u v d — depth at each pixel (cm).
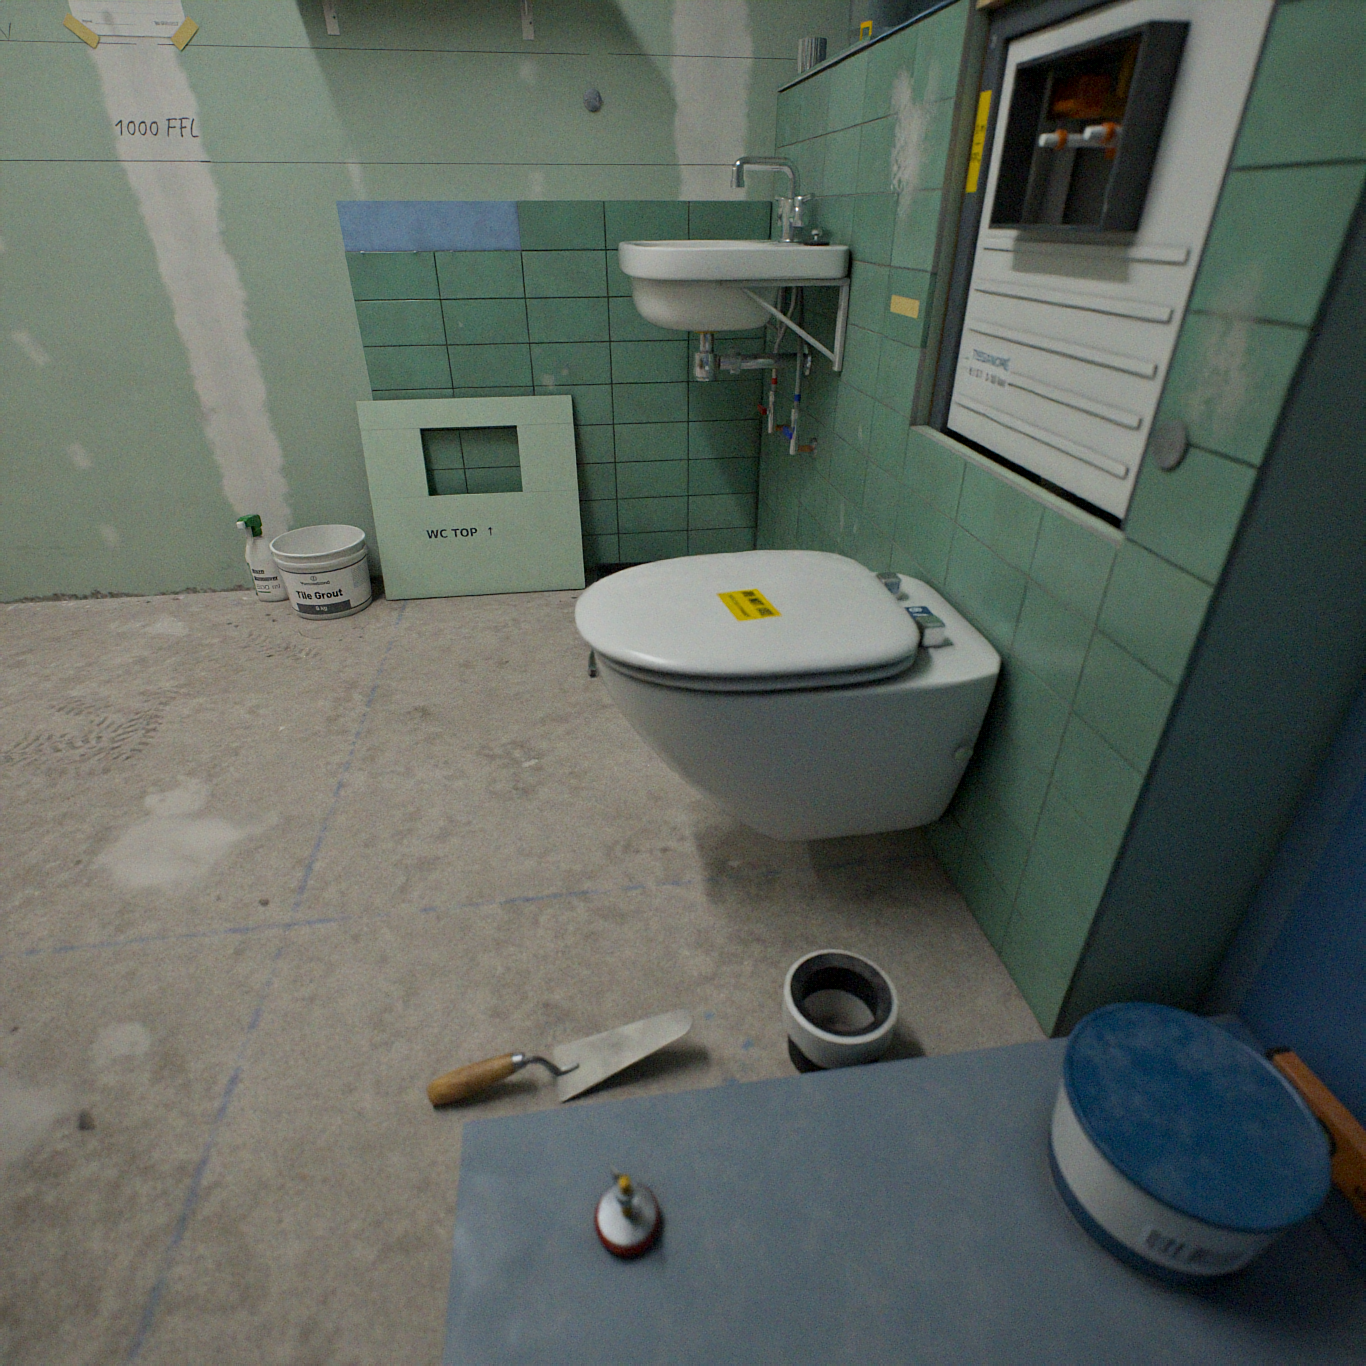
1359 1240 73.2
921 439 122.3
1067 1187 74.5
